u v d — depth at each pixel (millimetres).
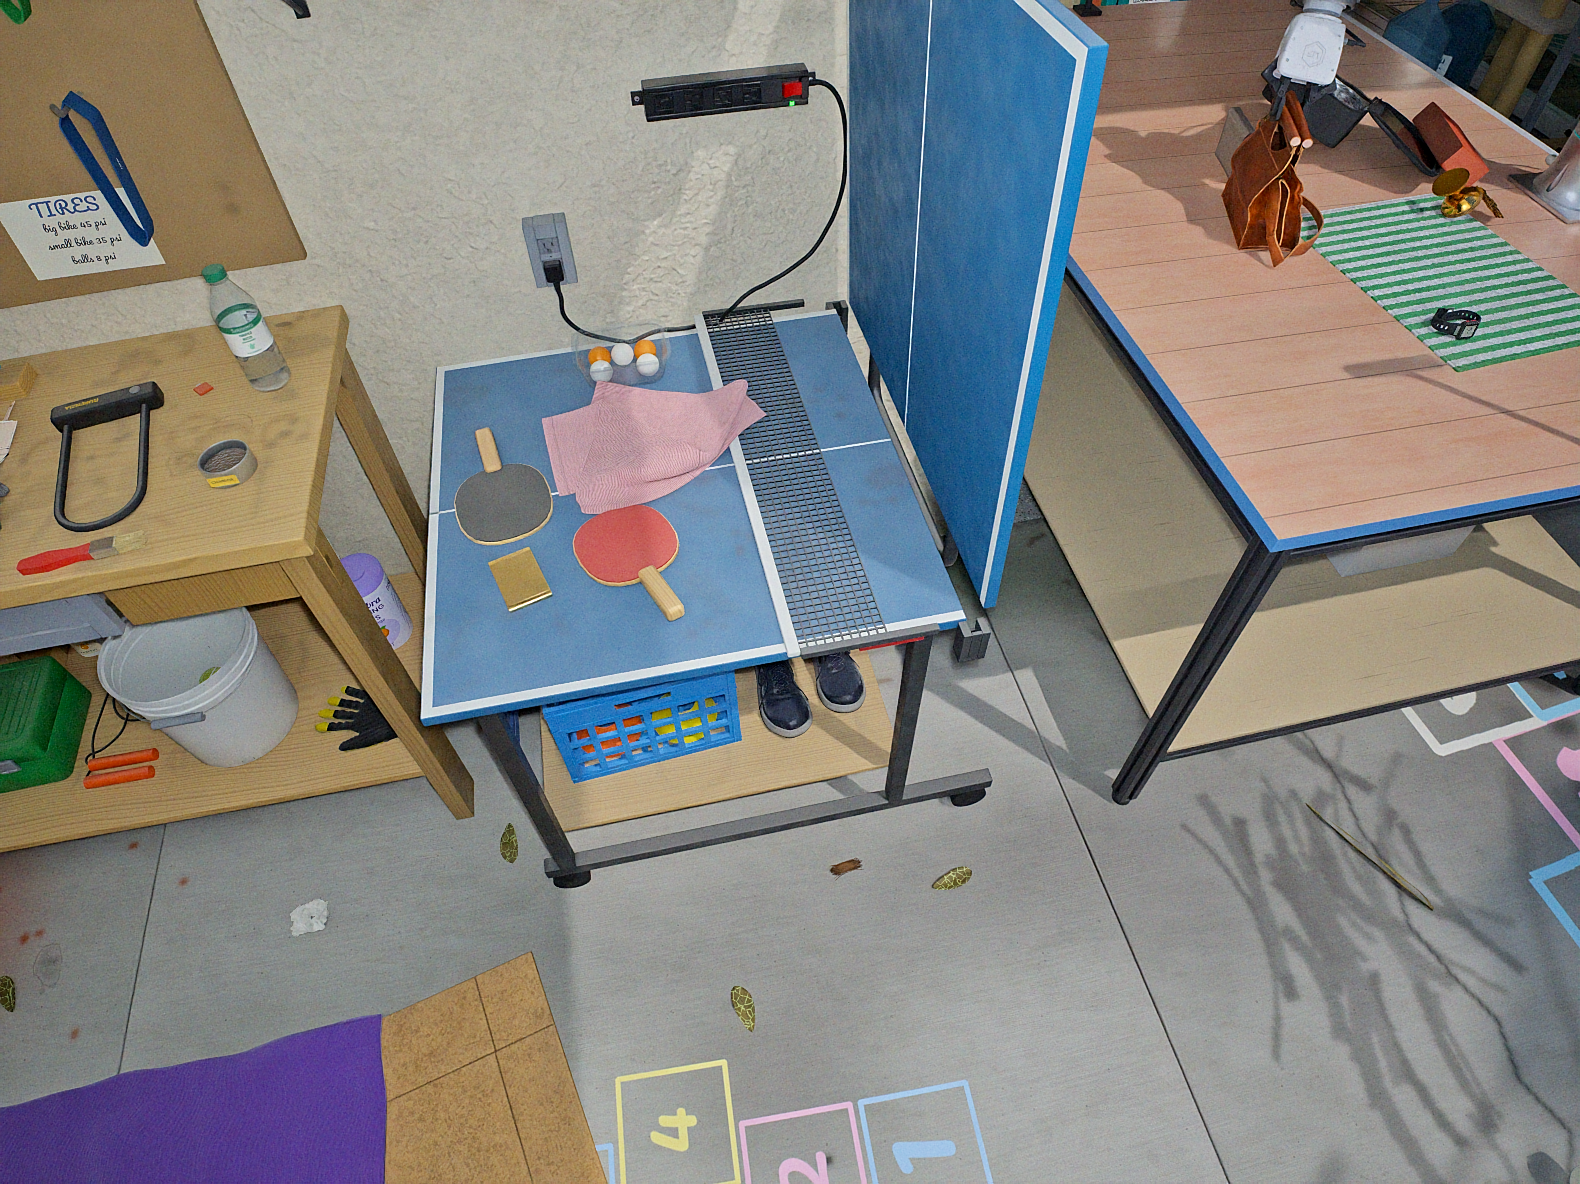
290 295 1528
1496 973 1680
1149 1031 1640
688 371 1642
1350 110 1789
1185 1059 1608
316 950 1753
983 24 884
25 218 1313
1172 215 1766
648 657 1256
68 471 1309
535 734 2050
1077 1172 1502
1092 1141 1531
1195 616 1937
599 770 1729
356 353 1641
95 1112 1560
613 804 1712
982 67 908
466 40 1292
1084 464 2229
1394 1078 1574
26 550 1212
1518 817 1877
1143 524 2104
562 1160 1522
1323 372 1460
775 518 1414
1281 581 1992
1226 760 1980
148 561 1195
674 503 1438
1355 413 1397
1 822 1709
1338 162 1904
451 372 1654
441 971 1727
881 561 1357
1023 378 973
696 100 1397
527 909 1802
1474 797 1909
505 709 1221
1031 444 2276
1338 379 1449
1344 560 1979
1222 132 1879
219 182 1343
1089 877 1824
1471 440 1357
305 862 1866
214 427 1362
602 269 1621
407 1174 1508
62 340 1493
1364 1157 1499
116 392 1367
